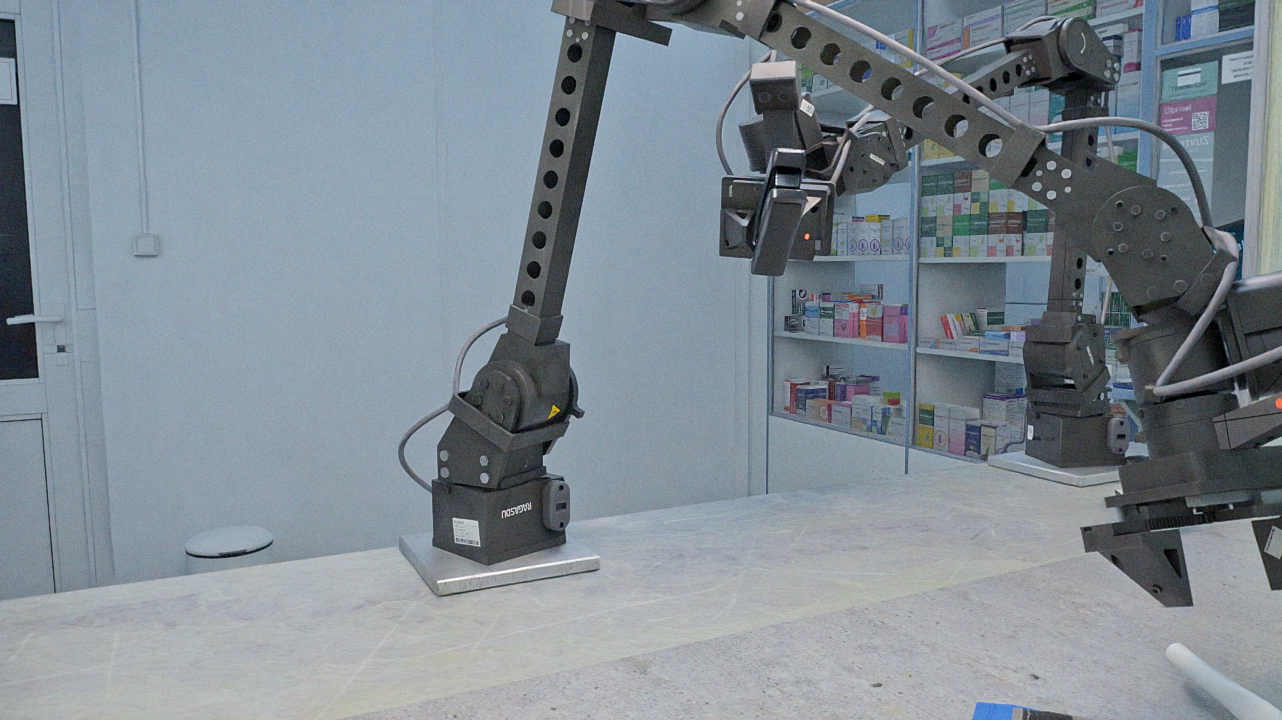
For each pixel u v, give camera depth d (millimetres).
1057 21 1136
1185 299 562
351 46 3005
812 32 681
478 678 639
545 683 628
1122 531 555
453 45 3162
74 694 614
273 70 2901
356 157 3044
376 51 3044
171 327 2828
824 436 3436
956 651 675
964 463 2841
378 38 3043
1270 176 1535
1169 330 578
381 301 3123
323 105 2981
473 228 3252
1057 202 609
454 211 3215
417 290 3178
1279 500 552
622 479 3621
